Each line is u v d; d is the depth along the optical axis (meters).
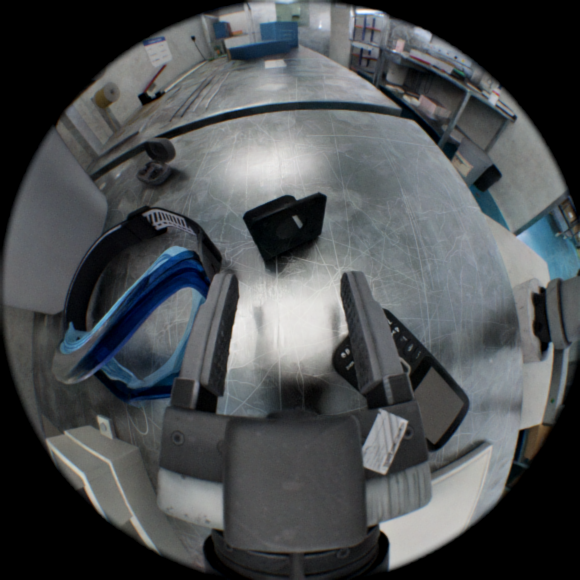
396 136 0.199
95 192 0.156
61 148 0.071
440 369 0.108
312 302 0.140
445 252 0.147
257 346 0.134
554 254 0.933
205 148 0.202
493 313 0.128
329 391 0.123
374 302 0.082
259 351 0.133
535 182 0.566
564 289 0.087
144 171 0.183
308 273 0.146
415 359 0.111
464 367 0.119
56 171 0.074
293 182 0.173
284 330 0.136
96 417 0.114
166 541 0.055
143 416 0.118
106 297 0.150
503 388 0.106
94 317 0.145
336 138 0.194
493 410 0.102
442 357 0.123
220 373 0.069
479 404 0.107
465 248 0.148
